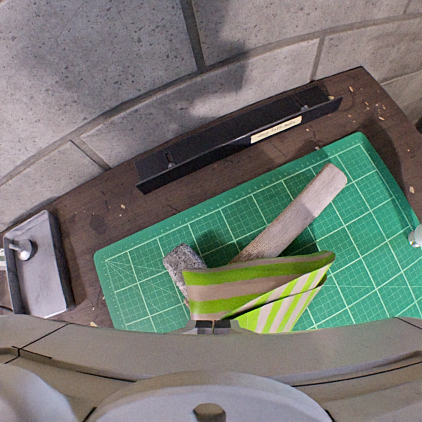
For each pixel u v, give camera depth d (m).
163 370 0.065
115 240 0.372
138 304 0.333
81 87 0.257
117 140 0.366
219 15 0.244
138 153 0.417
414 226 0.307
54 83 0.234
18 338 0.071
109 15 0.197
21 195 0.365
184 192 0.380
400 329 0.078
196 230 0.355
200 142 0.399
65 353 0.068
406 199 0.321
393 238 0.308
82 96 0.269
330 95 0.399
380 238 0.311
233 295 0.257
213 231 0.351
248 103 0.414
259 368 0.066
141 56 0.257
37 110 0.252
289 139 0.383
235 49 0.299
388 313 0.278
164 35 0.244
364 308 0.287
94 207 0.396
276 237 0.303
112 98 0.293
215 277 0.262
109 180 0.407
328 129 0.379
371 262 0.304
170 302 0.329
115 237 0.374
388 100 0.381
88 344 0.078
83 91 0.263
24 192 0.362
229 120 0.405
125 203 0.389
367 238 0.315
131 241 0.364
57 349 0.070
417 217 0.313
